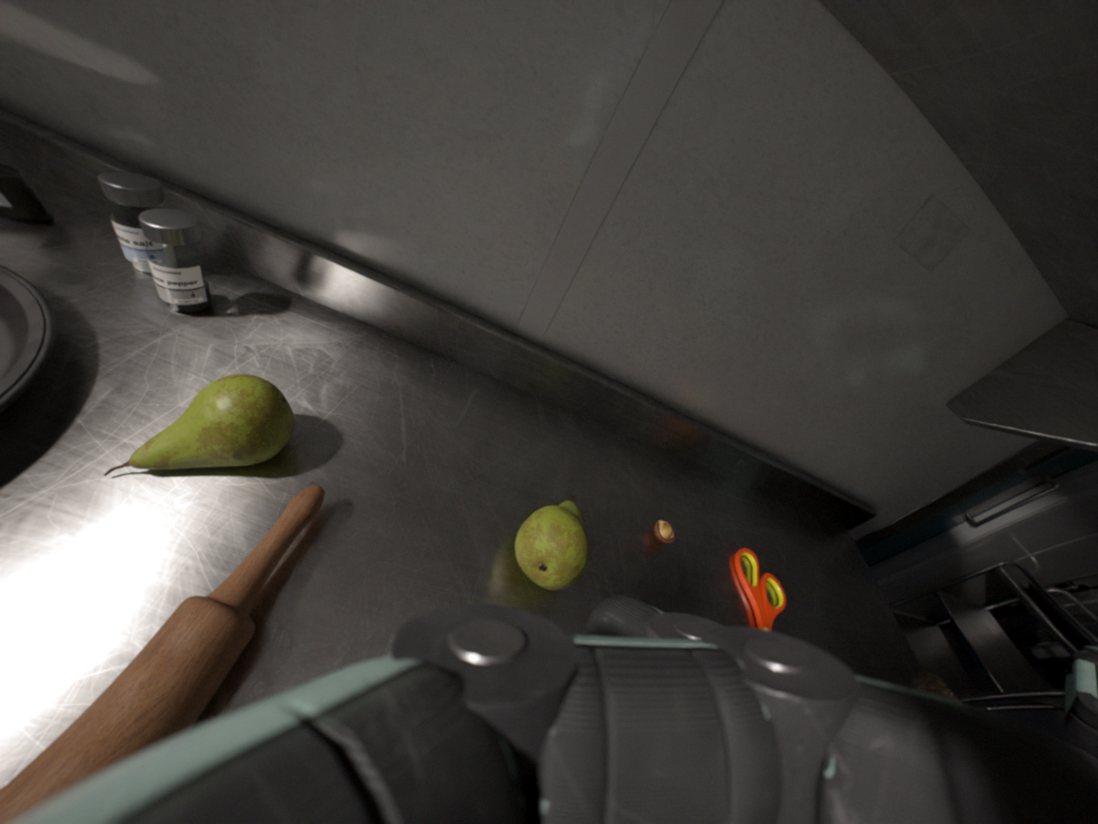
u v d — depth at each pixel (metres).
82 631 0.121
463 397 0.351
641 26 0.202
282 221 0.306
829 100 0.217
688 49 0.207
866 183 0.250
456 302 0.357
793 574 0.404
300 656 0.158
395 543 0.223
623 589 0.281
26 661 0.111
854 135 0.229
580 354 0.390
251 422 0.184
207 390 0.179
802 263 0.301
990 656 1.281
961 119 0.188
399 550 0.221
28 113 0.242
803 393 0.402
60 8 0.201
